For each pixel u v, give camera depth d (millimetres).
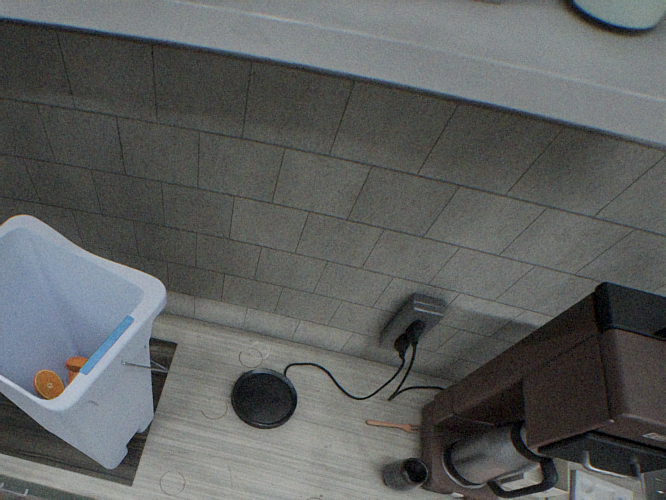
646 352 373
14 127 482
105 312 500
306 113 391
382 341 676
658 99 174
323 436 730
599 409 378
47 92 431
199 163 474
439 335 661
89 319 544
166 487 689
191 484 692
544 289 516
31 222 436
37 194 581
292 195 485
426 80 193
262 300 697
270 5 188
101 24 203
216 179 490
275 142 427
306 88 370
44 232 431
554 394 439
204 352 782
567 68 179
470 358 696
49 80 418
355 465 713
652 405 353
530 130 353
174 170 491
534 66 178
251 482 697
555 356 452
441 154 395
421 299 582
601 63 182
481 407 596
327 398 756
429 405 723
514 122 351
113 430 559
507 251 478
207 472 700
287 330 764
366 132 394
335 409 749
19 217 438
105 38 368
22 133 487
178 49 364
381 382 773
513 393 540
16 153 518
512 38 186
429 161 404
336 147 416
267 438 725
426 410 729
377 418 746
